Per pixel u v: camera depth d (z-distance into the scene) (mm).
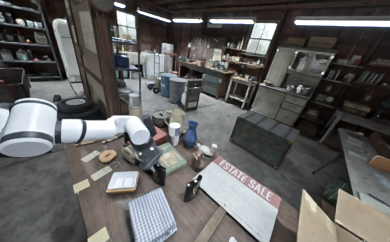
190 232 536
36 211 1103
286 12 3112
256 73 3963
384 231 431
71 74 3572
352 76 2622
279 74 3237
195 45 5087
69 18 2404
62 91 3151
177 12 5347
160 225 493
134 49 5154
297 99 2884
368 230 435
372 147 1441
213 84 4292
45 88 3153
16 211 1083
